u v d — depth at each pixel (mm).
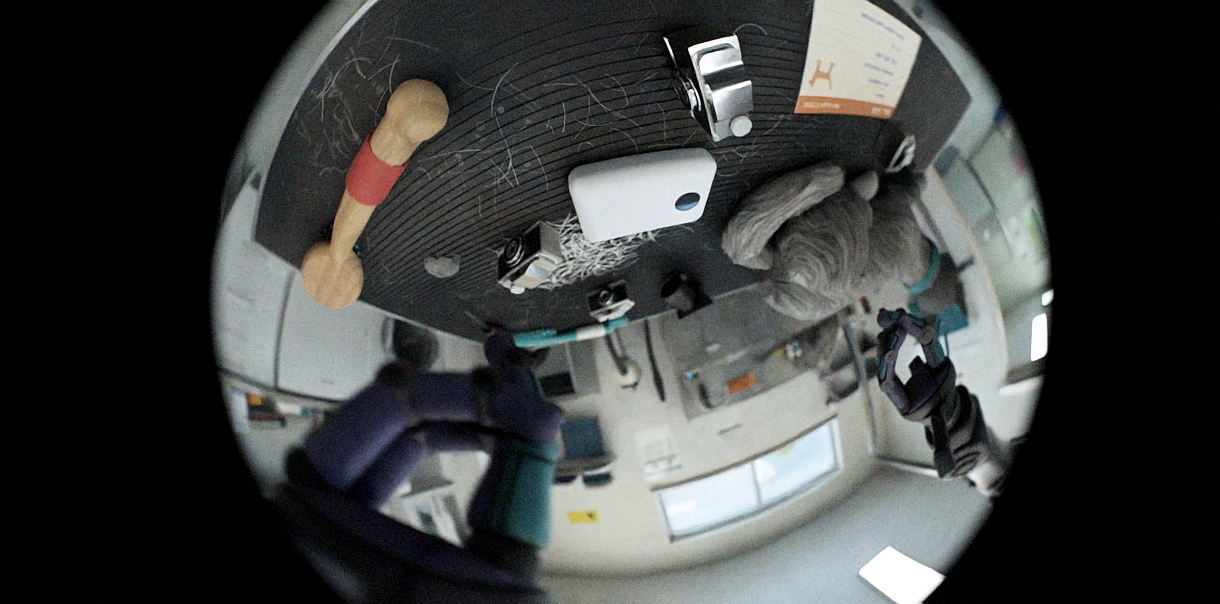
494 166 114
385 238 117
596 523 1506
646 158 131
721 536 1317
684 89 82
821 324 1511
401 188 94
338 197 66
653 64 83
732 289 478
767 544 1168
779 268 240
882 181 198
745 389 1762
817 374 1699
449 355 1395
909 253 168
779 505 1360
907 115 84
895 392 84
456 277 195
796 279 213
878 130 116
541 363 1517
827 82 83
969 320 448
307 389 282
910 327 78
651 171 130
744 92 71
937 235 683
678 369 1320
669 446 1705
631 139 125
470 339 356
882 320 93
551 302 310
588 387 1624
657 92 98
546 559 1344
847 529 768
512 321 333
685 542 1344
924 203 728
